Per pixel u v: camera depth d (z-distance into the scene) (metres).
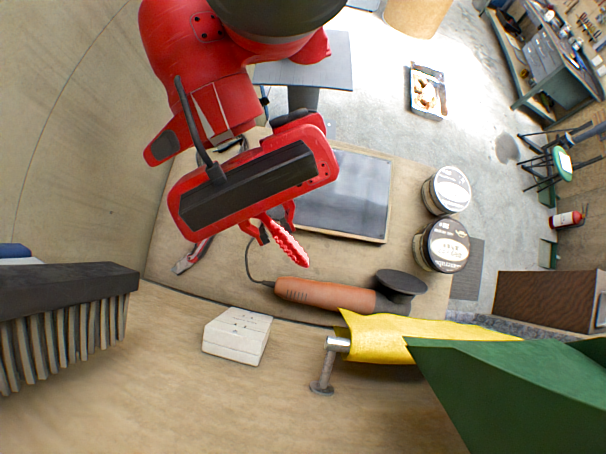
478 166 1.490
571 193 1.262
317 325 0.543
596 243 0.937
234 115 0.193
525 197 1.465
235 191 0.187
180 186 0.224
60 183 0.256
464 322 1.220
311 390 0.212
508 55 1.471
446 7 1.220
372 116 1.526
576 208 1.197
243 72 0.194
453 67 1.625
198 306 0.423
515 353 0.137
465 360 0.088
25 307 0.066
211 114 0.186
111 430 0.083
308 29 0.119
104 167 0.350
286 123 0.243
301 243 0.559
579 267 1.095
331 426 0.154
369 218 0.542
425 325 0.311
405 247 0.559
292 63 0.703
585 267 1.026
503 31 1.528
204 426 0.124
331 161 0.259
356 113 1.528
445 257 0.473
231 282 0.546
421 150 1.496
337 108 1.531
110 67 0.277
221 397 0.167
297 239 0.560
